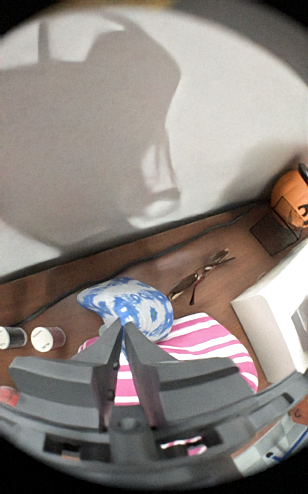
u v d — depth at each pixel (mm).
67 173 121
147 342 73
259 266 272
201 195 263
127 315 100
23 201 117
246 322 196
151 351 64
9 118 56
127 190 178
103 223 211
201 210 315
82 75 61
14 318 150
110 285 168
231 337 182
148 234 304
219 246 275
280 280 176
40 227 156
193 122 130
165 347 157
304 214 267
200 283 235
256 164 245
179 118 121
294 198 270
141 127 116
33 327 154
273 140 197
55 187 126
